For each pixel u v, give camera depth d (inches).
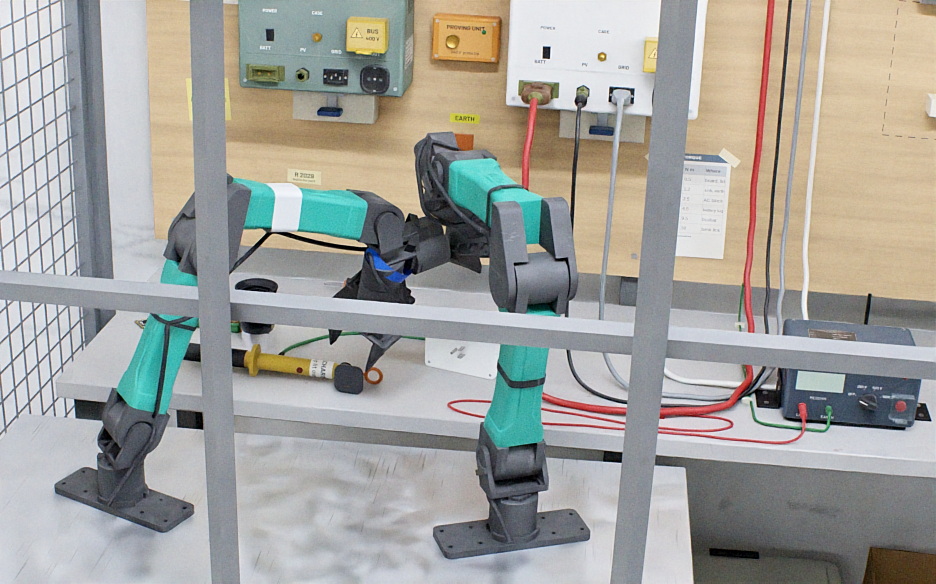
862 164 94.31
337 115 94.94
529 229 69.19
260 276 103.90
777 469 106.89
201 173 6.36
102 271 106.03
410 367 90.55
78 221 103.58
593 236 98.88
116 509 75.40
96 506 76.04
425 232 80.02
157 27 97.50
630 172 96.80
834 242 96.61
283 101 98.29
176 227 74.09
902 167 93.98
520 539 73.69
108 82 102.64
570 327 6.58
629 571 6.81
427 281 105.07
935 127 92.65
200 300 6.62
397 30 89.62
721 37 92.49
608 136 94.37
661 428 83.71
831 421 85.28
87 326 106.76
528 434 72.33
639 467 6.59
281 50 91.12
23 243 108.52
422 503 78.02
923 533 107.25
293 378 88.52
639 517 6.71
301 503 77.56
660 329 6.35
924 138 93.00
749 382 87.69
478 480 80.55
